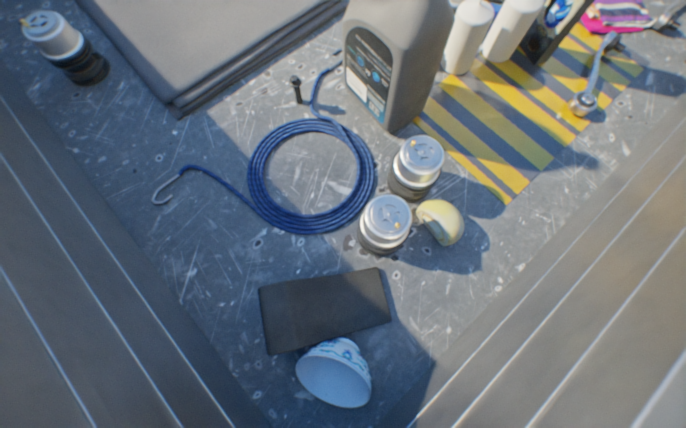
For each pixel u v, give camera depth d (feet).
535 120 2.178
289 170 2.036
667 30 2.460
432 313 1.778
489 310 1.694
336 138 2.114
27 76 2.227
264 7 2.344
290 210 1.952
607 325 0.863
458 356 1.504
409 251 1.885
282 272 1.834
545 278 1.467
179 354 1.352
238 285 1.808
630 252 1.087
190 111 2.145
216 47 2.208
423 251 1.887
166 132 2.107
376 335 1.737
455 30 2.013
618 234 1.253
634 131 2.171
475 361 1.320
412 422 1.297
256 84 2.238
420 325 1.757
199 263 1.842
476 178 2.041
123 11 2.296
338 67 2.297
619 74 2.313
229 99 2.196
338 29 2.407
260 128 2.128
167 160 2.043
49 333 0.858
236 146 2.083
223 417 1.280
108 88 2.207
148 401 0.993
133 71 2.255
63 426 0.712
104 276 1.307
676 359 0.632
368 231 1.580
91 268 1.270
